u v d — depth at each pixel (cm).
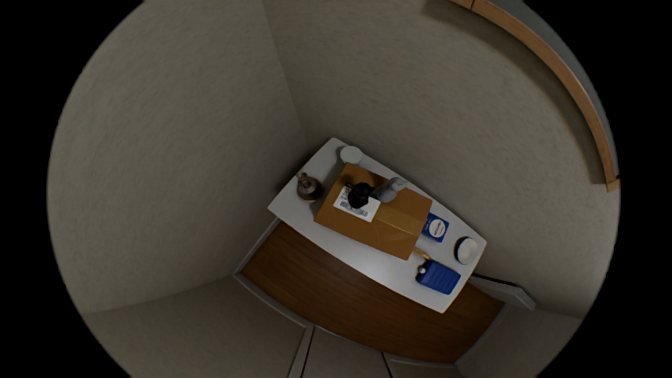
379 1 8.4
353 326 103.8
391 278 44.1
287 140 67.2
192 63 15.2
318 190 48.7
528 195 19.3
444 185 42.7
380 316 105.6
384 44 16.8
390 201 39.2
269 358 46.2
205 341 33.6
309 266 119.3
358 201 34.5
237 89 30.2
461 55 11.0
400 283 43.5
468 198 38.7
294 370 43.2
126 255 18.5
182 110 21.6
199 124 28.3
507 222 31.0
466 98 17.2
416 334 96.8
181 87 17.5
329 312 108.3
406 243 36.5
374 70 23.7
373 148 51.3
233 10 9.8
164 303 35.1
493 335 66.0
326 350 75.0
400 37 14.0
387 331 100.5
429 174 43.6
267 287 114.4
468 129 22.2
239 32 16.5
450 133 26.3
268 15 15.8
